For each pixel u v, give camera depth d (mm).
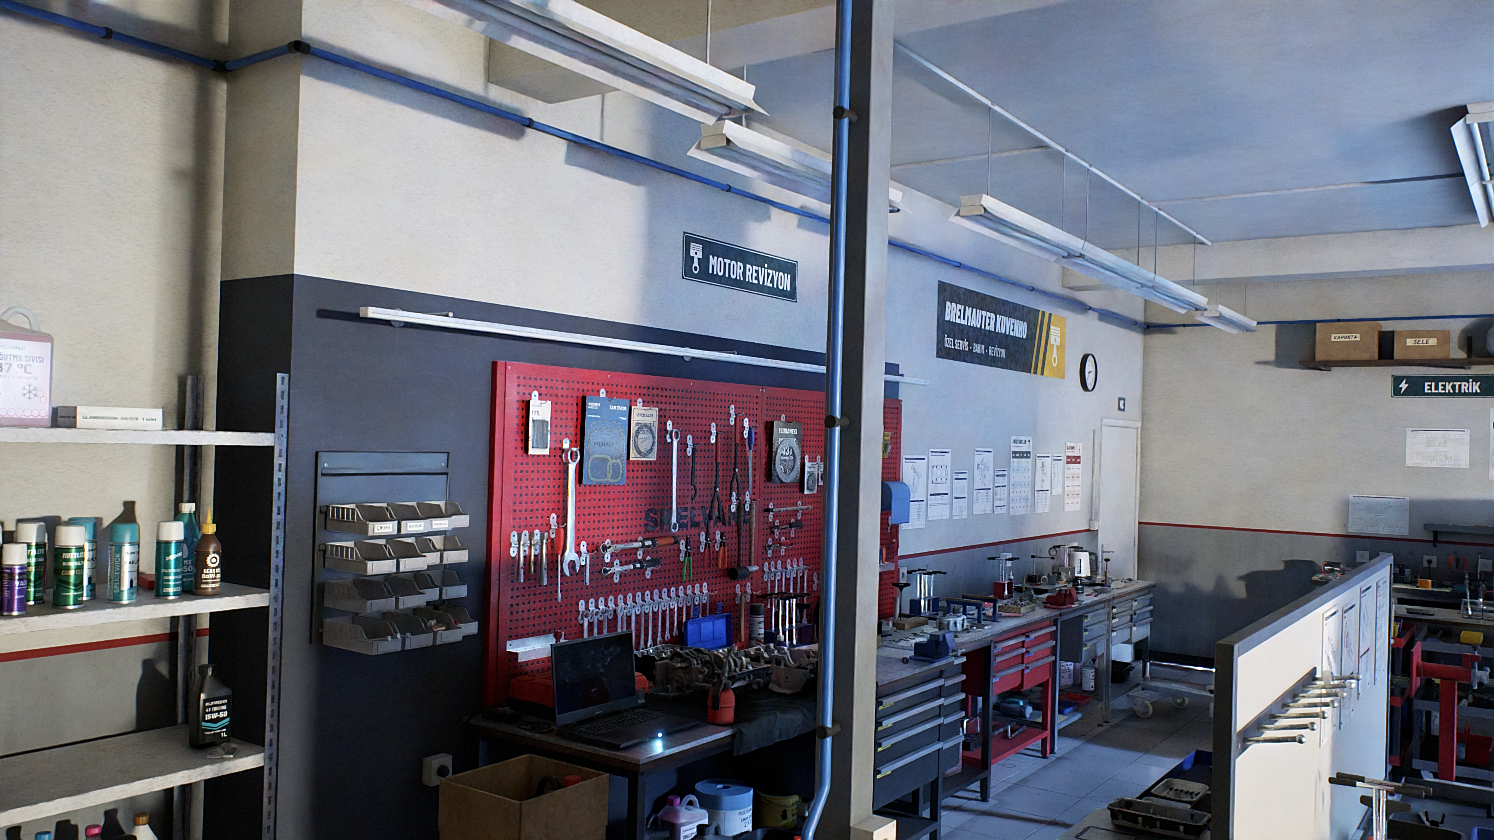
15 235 3114
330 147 3462
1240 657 1901
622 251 4548
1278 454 9626
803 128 5358
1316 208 6778
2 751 3111
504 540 4017
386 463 3634
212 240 3569
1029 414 8091
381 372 3627
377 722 3638
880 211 2107
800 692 4388
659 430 4700
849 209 2091
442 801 3320
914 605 6427
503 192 4031
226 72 3550
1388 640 3609
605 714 3960
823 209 5782
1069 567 8414
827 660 2050
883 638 5661
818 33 3394
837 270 2057
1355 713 3037
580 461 4323
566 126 4280
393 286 3658
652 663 4467
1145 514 10240
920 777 5028
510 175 4056
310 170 3408
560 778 3539
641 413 4559
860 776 2084
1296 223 7234
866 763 2101
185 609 2994
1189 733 7627
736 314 5186
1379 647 3409
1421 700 6317
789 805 5010
